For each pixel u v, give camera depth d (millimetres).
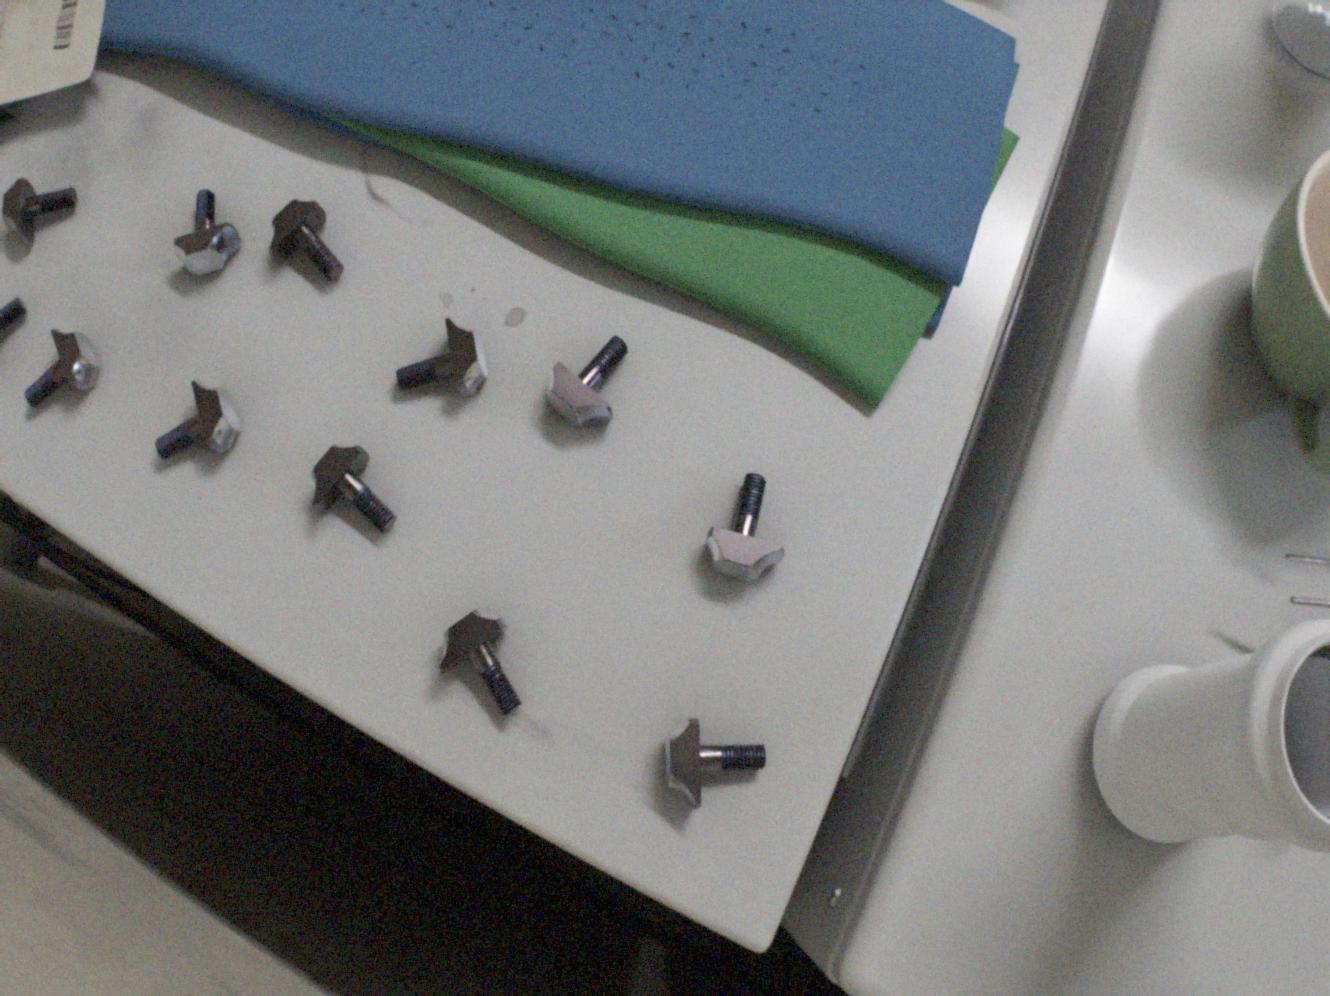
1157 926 287
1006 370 444
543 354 337
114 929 354
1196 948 284
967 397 332
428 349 338
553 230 340
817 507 322
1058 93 365
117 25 365
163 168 360
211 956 389
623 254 336
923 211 331
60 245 352
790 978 1193
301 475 327
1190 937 285
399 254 348
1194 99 365
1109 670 308
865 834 339
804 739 304
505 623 305
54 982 285
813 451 327
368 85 346
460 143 344
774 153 337
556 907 989
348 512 323
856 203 332
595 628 313
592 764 302
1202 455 326
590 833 297
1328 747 234
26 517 996
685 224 337
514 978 636
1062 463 326
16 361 340
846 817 386
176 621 1313
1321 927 284
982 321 339
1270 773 202
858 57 348
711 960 1148
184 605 316
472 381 324
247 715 1058
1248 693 210
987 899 290
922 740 317
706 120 342
